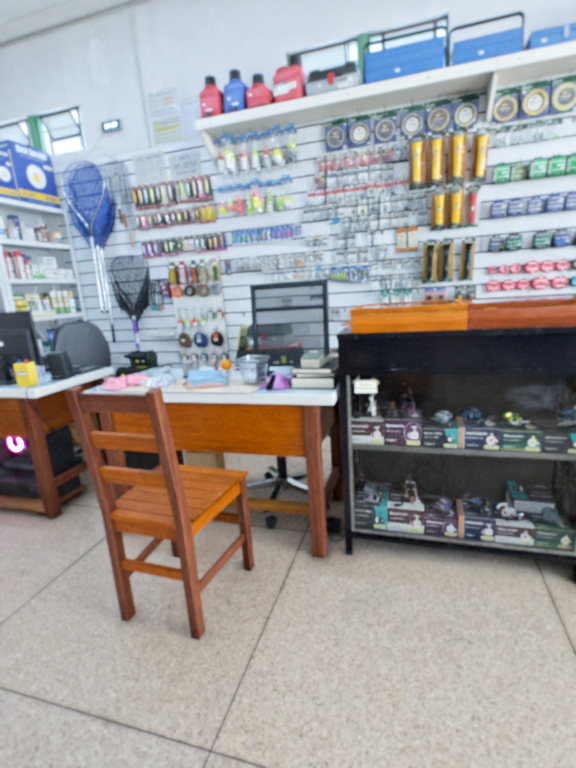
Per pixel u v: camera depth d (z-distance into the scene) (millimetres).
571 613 1415
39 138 3668
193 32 3048
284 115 2808
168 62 3153
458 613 1448
